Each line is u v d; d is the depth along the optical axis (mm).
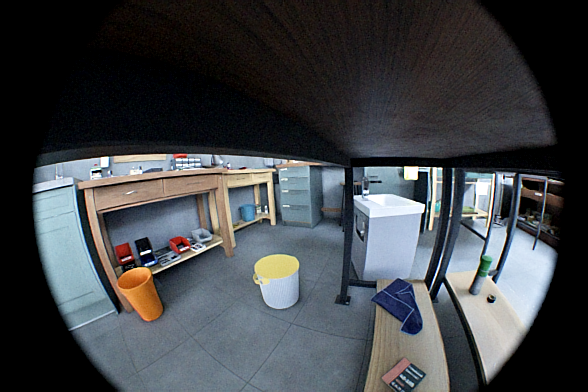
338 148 366
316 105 117
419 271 885
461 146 203
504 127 58
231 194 2016
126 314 379
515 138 60
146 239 845
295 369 378
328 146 285
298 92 93
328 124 172
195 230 1344
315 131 204
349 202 693
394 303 501
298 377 338
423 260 1002
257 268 808
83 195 351
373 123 159
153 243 1014
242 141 89
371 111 123
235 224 1867
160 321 474
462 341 225
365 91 87
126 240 758
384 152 426
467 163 315
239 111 84
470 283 398
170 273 969
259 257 1397
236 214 2102
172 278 910
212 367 327
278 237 1881
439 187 1757
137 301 405
